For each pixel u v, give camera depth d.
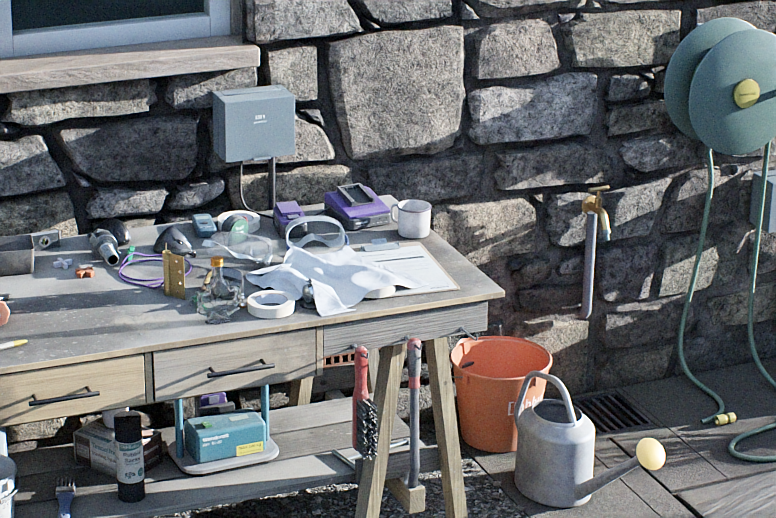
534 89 5.303
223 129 4.847
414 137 5.201
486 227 5.416
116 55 4.797
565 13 5.286
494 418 5.314
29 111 4.722
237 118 4.833
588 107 5.403
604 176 5.517
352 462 4.743
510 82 5.299
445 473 4.751
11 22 4.755
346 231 4.862
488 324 5.557
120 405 4.201
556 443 5.001
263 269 4.564
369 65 5.068
